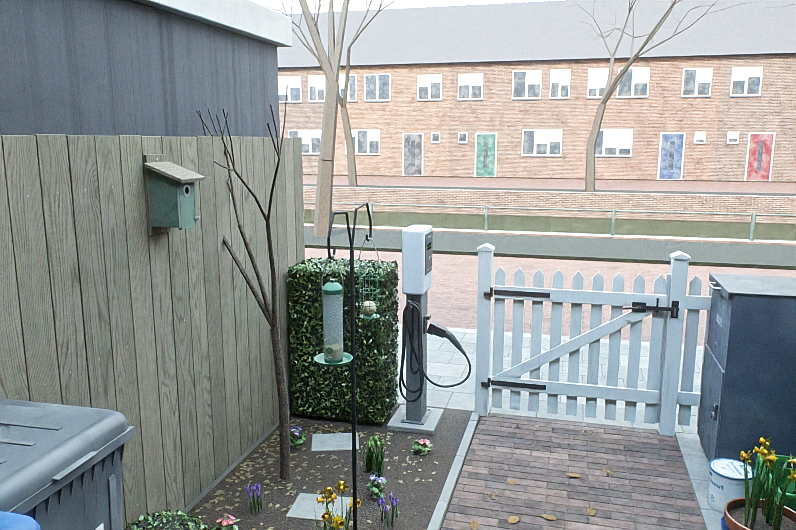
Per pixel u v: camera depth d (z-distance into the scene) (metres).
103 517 1.741
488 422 4.262
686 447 3.920
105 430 1.712
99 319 2.548
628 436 4.063
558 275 4.085
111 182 2.577
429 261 4.080
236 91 3.754
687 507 3.281
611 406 4.146
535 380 4.220
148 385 2.869
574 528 3.101
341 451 3.863
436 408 4.407
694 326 3.960
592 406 4.176
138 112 2.928
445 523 3.140
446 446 3.928
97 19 2.653
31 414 1.785
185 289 3.107
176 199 2.751
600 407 4.504
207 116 3.474
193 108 3.344
